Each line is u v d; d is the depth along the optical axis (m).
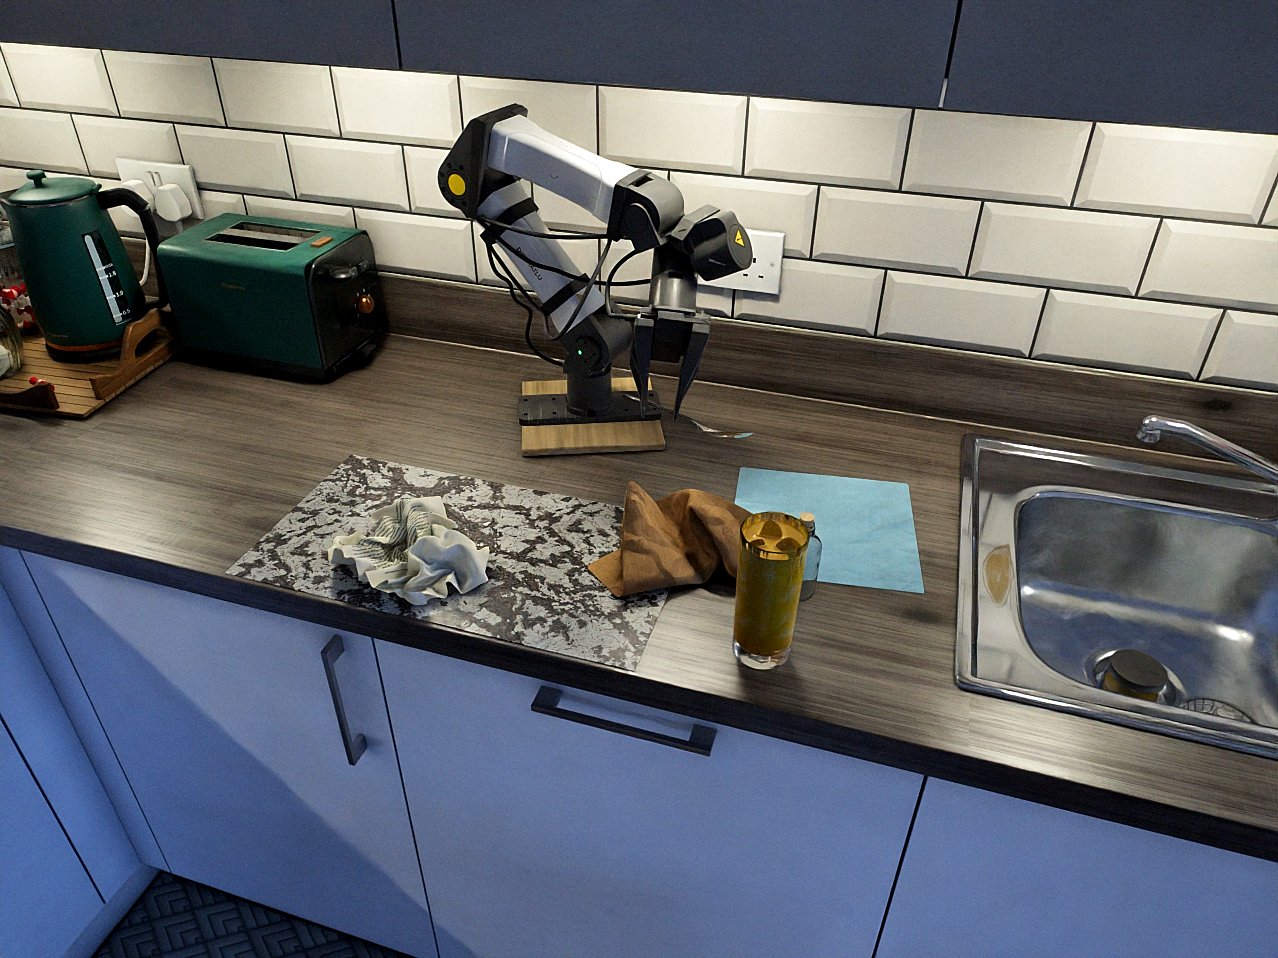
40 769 1.311
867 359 1.285
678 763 0.971
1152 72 0.693
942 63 0.733
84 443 1.232
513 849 1.163
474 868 1.218
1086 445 1.244
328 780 1.212
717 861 1.043
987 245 1.163
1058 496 1.163
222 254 1.310
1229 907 0.840
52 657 1.263
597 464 1.198
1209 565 1.152
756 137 1.179
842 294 1.256
